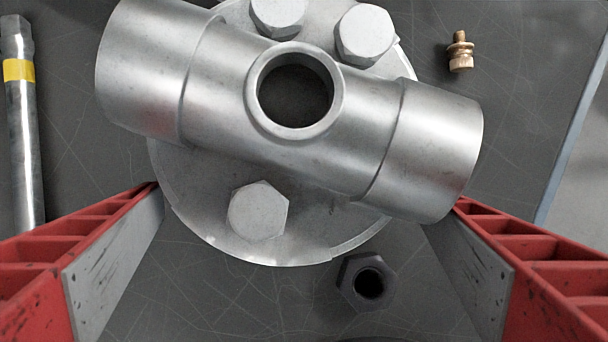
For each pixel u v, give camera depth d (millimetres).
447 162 96
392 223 200
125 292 194
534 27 212
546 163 205
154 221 125
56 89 201
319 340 194
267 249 121
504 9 212
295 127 124
